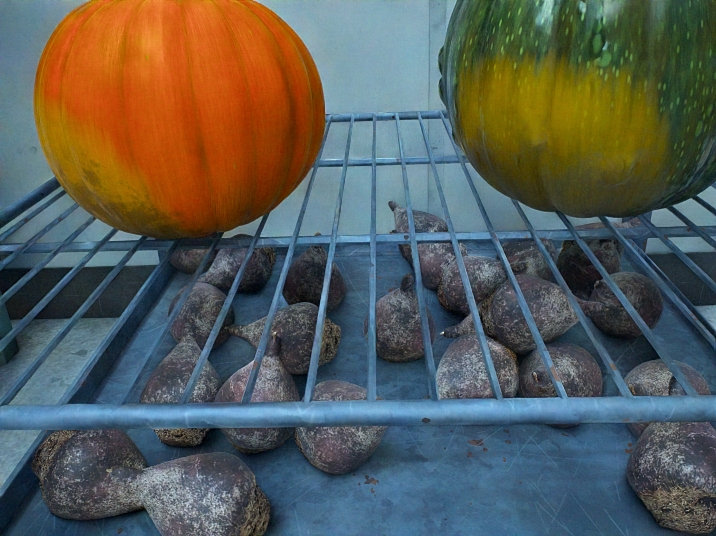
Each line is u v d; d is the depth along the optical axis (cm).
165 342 72.1
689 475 42.6
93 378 63.2
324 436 48.8
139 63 38.0
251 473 45.4
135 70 38.0
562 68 39.2
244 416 29.2
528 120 41.5
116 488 46.3
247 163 42.3
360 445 48.8
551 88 40.2
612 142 39.8
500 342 58.1
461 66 44.9
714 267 101.7
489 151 45.3
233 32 40.8
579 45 38.4
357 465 50.5
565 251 75.0
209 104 39.4
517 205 52.0
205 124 39.7
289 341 61.2
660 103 38.5
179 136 39.3
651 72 38.1
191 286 41.1
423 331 34.9
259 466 53.5
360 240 48.6
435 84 90.7
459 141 49.1
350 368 66.0
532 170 43.7
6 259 46.1
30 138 96.0
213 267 78.4
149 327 75.3
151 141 39.0
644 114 39.0
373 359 32.5
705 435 44.5
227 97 39.9
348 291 81.6
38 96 41.8
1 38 89.8
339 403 29.3
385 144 94.9
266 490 51.0
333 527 47.3
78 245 49.5
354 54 89.4
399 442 55.5
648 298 65.2
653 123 39.1
